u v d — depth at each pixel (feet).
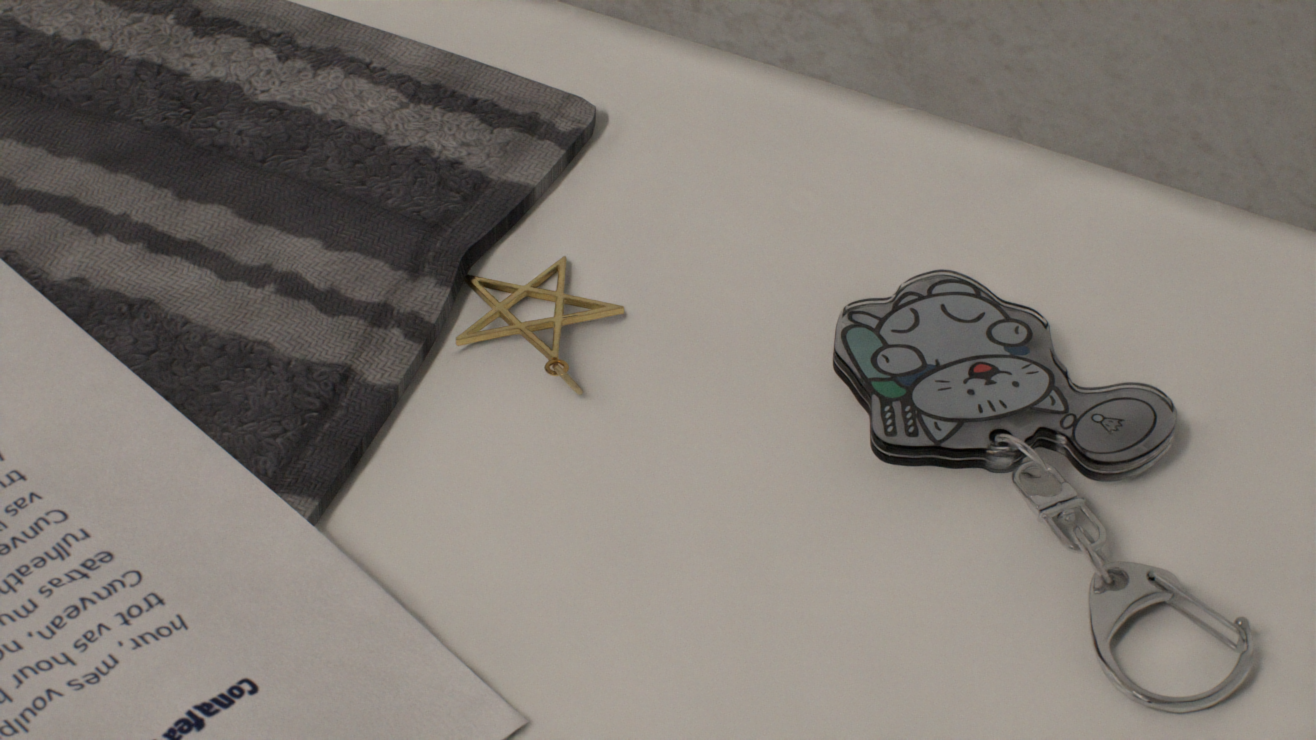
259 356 1.795
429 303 1.824
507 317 1.825
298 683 1.648
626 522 1.741
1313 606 1.718
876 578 1.721
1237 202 2.387
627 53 1.986
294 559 1.699
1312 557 1.740
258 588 1.684
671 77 1.973
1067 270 1.876
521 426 1.784
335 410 1.770
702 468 1.768
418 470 1.760
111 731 1.618
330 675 1.653
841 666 1.682
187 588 1.681
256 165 1.894
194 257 1.843
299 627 1.670
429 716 1.644
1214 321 1.853
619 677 1.673
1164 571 1.710
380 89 1.940
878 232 1.891
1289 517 1.758
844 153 1.934
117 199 1.872
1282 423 1.803
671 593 1.710
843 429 1.790
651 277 1.862
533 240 1.878
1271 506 1.763
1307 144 2.332
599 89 1.964
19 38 1.960
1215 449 1.789
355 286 1.832
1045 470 1.747
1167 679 1.683
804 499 1.756
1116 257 1.885
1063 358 1.830
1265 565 1.735
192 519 1.713
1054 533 1.728
